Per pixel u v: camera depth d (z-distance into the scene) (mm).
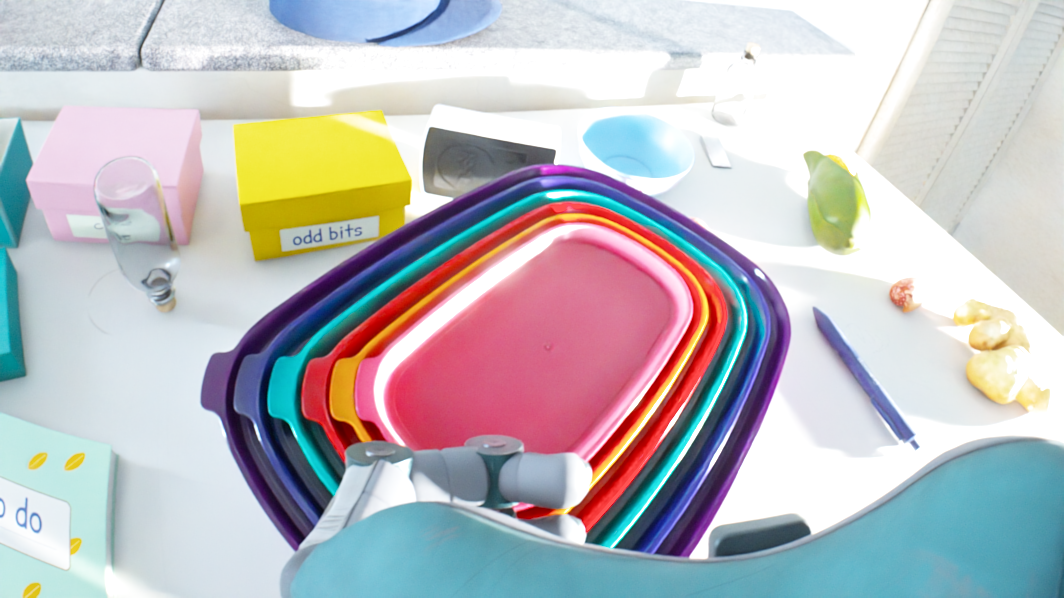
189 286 268
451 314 245
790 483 290
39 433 129
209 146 372
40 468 114
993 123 1384
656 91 695
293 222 311
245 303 278
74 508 113
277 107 454
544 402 222
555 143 421
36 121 296
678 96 719
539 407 219
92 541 106
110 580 99
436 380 213
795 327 412
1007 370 373
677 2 833
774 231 516
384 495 83
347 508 76
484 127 410
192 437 194
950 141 1258
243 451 154
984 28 1068
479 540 54
